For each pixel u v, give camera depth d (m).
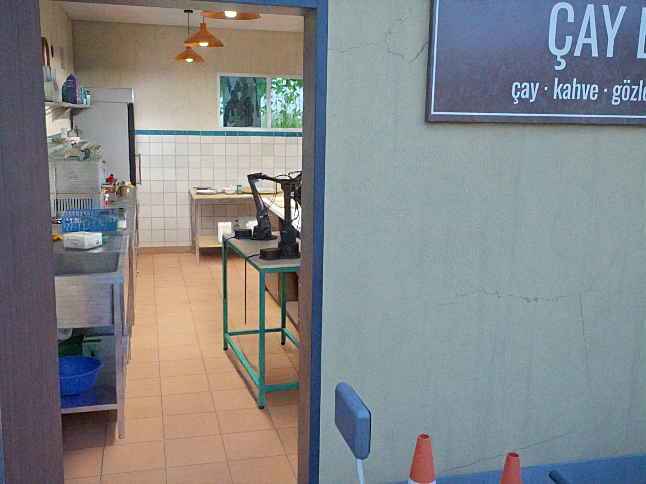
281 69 8.410
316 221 2.404
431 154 2.468
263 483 3.249
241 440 3.668
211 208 8.497
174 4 2.262
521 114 2.495
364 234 2.458
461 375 2.662
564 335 2.749
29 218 1.909
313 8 2.279
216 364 4.764
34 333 1.951
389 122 2.407
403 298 2.542
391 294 2.527
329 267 2.447
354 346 2.526
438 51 2.373
